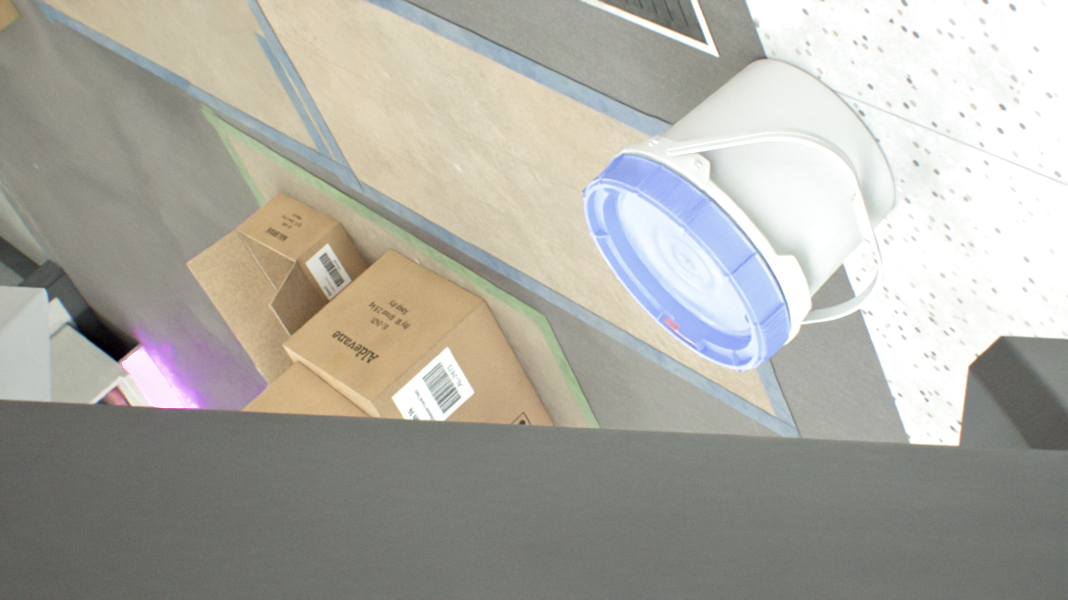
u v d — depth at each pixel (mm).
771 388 3482
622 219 2782
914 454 74
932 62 2461
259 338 4978
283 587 63
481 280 4224
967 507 70
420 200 4172
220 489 69
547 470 71
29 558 63
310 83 4191
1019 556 67
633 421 4117
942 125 2538
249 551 65
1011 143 2452
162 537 65
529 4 3179
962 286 2769
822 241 2656
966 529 69
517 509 68
